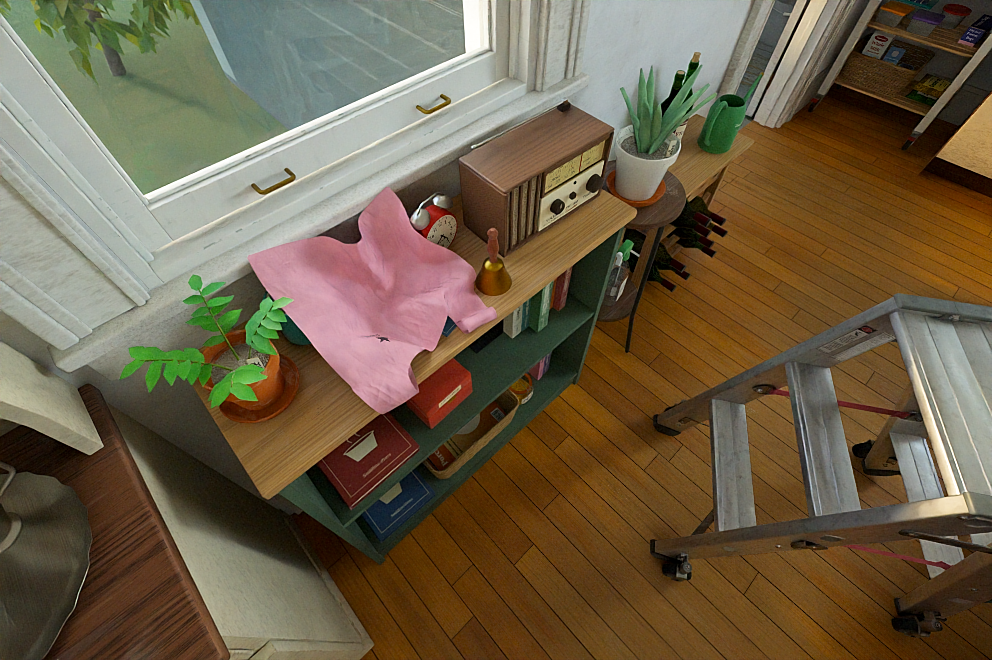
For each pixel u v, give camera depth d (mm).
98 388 731
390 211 845
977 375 819
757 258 2007
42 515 592
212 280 708
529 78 986
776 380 1172
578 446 1529
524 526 1388
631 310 1567
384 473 1021
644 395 1634
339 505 1004
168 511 676
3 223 515
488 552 1348
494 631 1237
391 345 764
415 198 942
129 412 797
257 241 753
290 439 714
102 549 571
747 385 1217
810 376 1072
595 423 1575
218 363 699
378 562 1301
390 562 1335
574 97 1134
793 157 2416
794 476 1466
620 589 1291
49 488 606
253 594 744
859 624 1239
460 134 921
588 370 1694
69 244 571
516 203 847
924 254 2012
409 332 821
